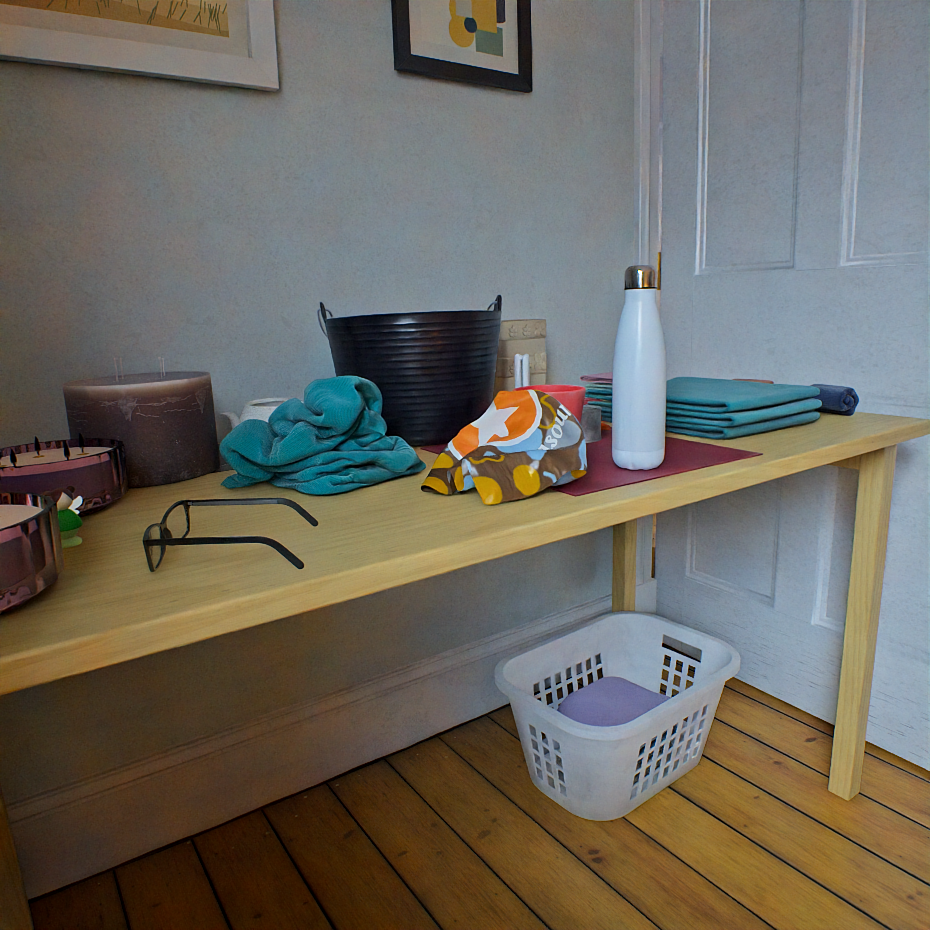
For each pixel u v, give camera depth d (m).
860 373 1.474
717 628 1.900
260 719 1.431
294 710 1.469
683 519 1.949
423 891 1.227
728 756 1.562
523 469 0.834
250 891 1.237
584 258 1.742
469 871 1.268
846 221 1.457
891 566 1.490
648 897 1.193
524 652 1.561
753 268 1.662
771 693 1.779
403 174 1.433
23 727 1.190
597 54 1.667
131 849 1.306
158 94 1.158
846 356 1.494
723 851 1.287
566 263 1.712
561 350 1.746
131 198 1.161
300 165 1.312
